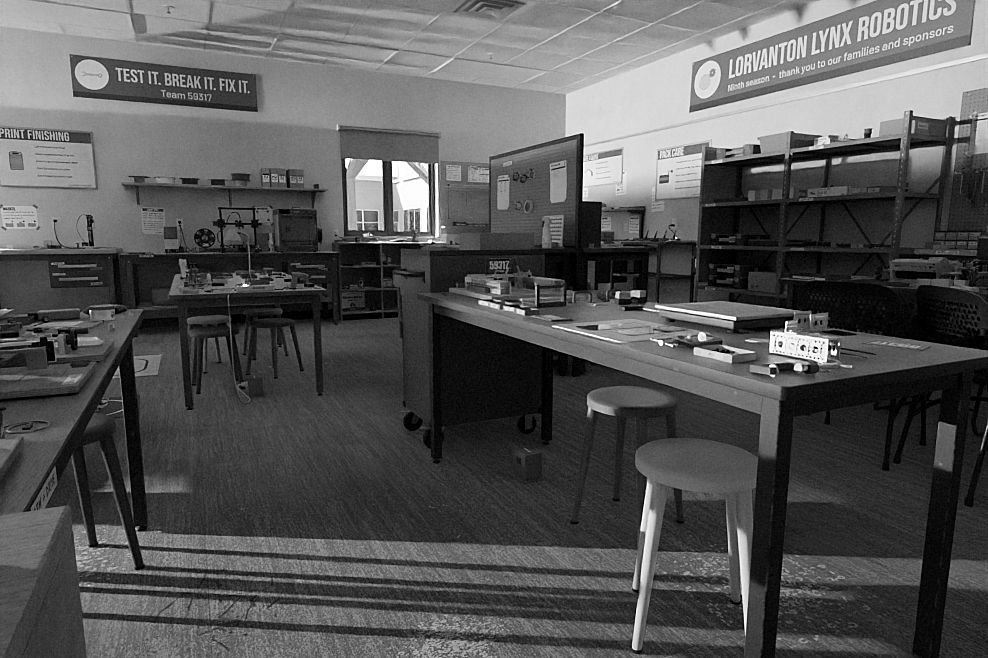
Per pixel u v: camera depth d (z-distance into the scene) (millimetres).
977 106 4104
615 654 1469
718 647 1495
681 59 6504
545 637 1530
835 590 1736
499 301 2162
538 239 4690
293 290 3661
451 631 1553
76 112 6096
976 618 1610
